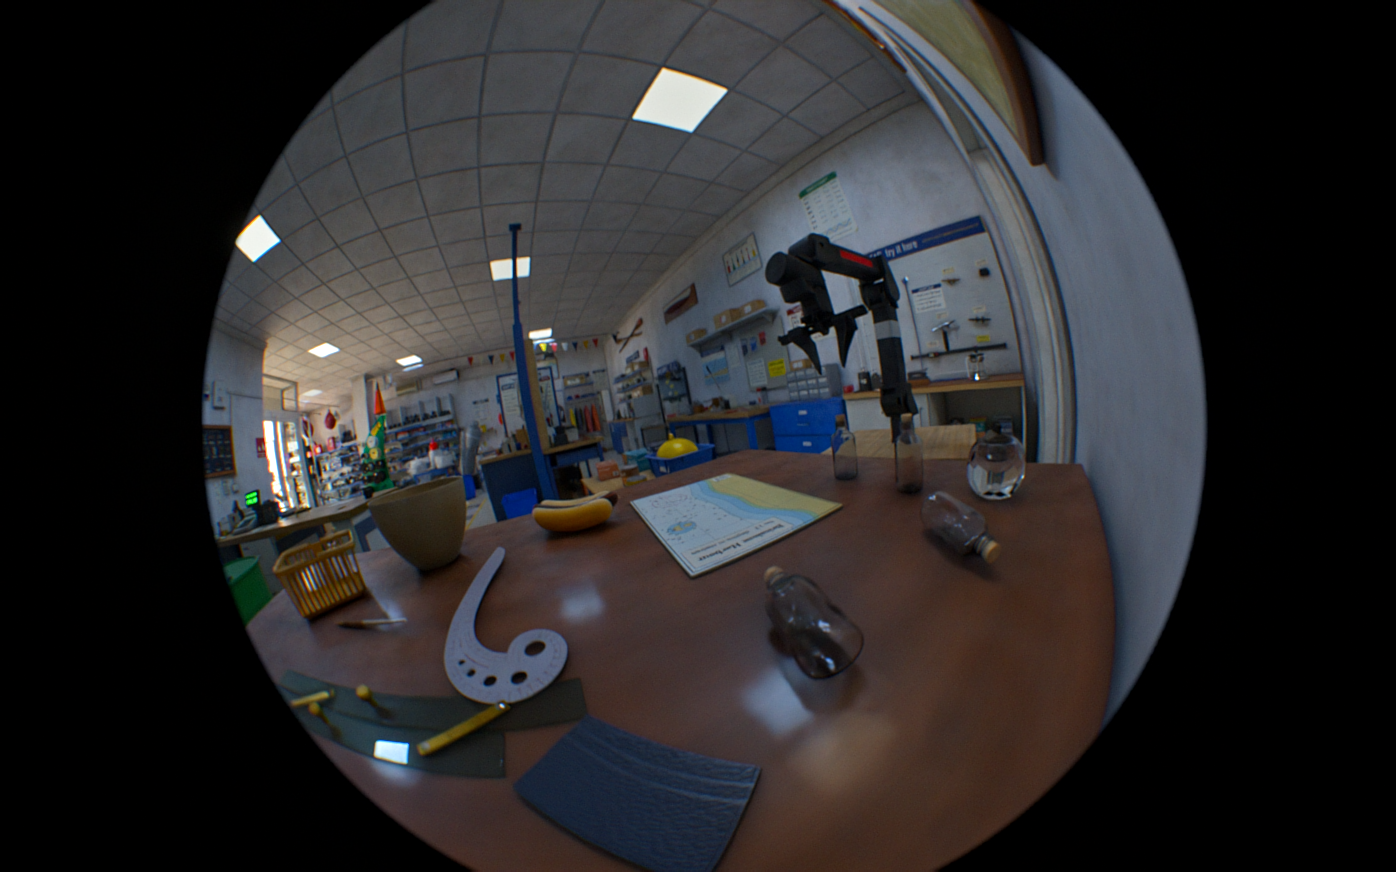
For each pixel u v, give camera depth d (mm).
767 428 3748
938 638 120
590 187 2290
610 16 507
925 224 1609
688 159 2184
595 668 159
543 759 74
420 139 788
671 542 348
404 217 1426
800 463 599
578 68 884
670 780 71
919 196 1545
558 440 2882
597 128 1539
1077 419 248
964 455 446
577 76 954
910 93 1030
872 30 340
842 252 532
